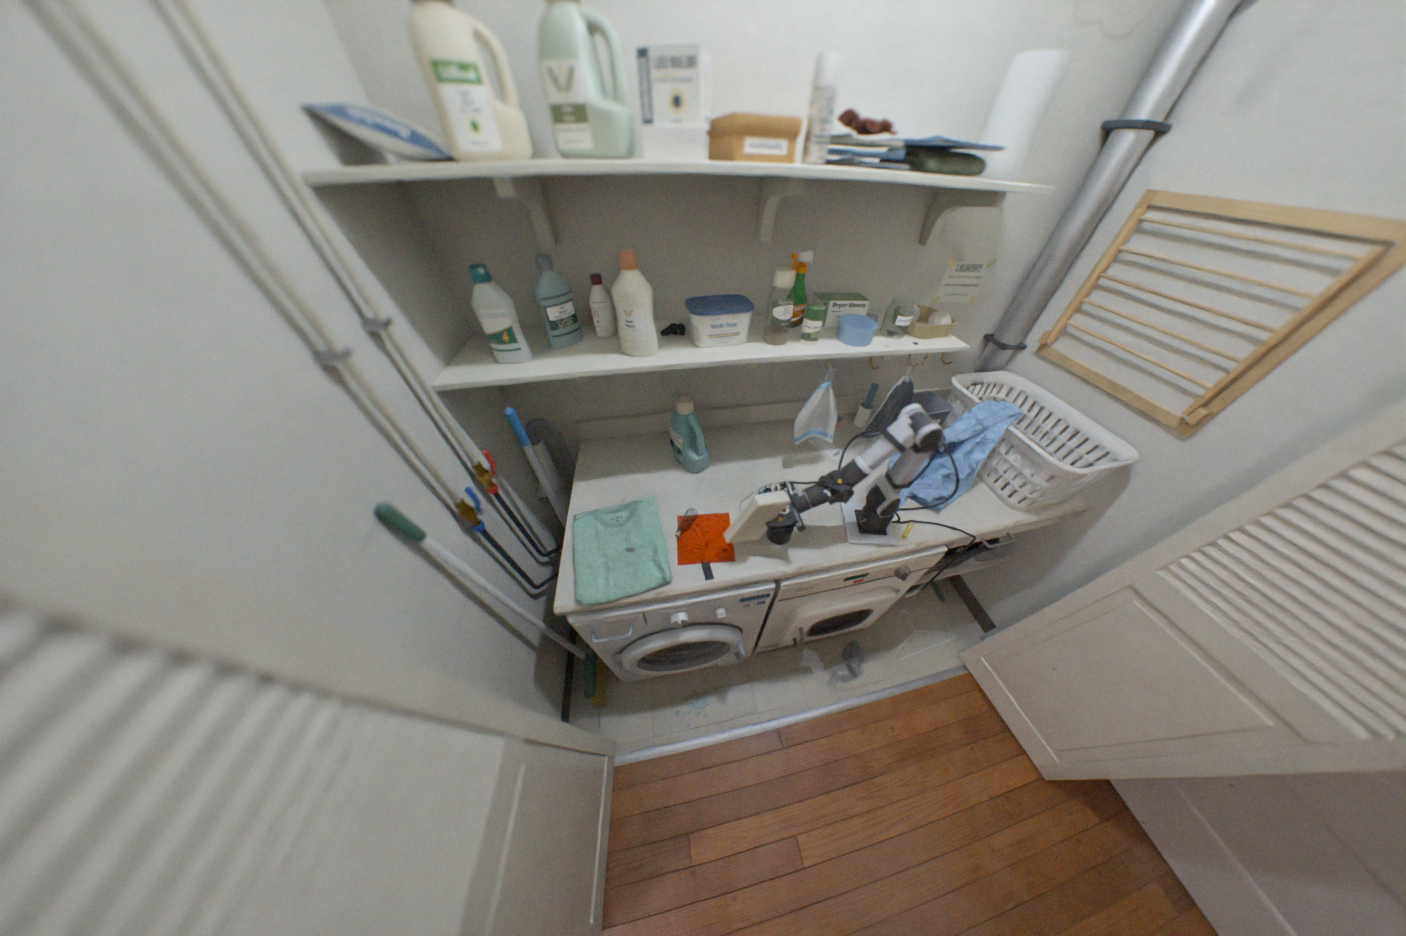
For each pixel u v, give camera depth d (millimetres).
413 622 624
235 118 390
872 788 1187
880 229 990
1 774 135
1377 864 640
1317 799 721
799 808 1146
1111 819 1103
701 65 540
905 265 1084
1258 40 654
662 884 1001
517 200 778
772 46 676
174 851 183
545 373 800
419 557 664
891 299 1163
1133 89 831
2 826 130
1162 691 835
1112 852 1041
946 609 1700
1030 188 702
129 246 295
